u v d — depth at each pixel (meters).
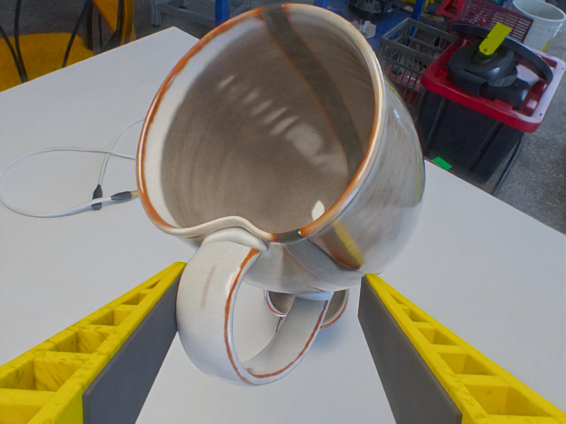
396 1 2.913
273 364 0.144
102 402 0.071
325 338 0.502
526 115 1.691
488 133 1.751
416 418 0.084
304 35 0.146
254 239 0.125
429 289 0.566
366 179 0.114
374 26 2.352
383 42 2.124
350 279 0.147
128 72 0.815
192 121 0.169
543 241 0.651
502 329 0.539
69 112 0.716
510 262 0.615
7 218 0.559
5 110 0.700
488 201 0.696
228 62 0.161
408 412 0.089
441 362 0.082
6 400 0.060
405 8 2.805
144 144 0.153
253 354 0.478
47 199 0.588
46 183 0.607
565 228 1.806
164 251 0.555
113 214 0.585
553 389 0.493
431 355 0.084
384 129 0.116
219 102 0.174
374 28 2.359
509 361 0.511
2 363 0.438
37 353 0.074
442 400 0.072
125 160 0.657
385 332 0.110
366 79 0.156
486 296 0.570
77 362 0.073
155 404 0.431
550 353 0.524
